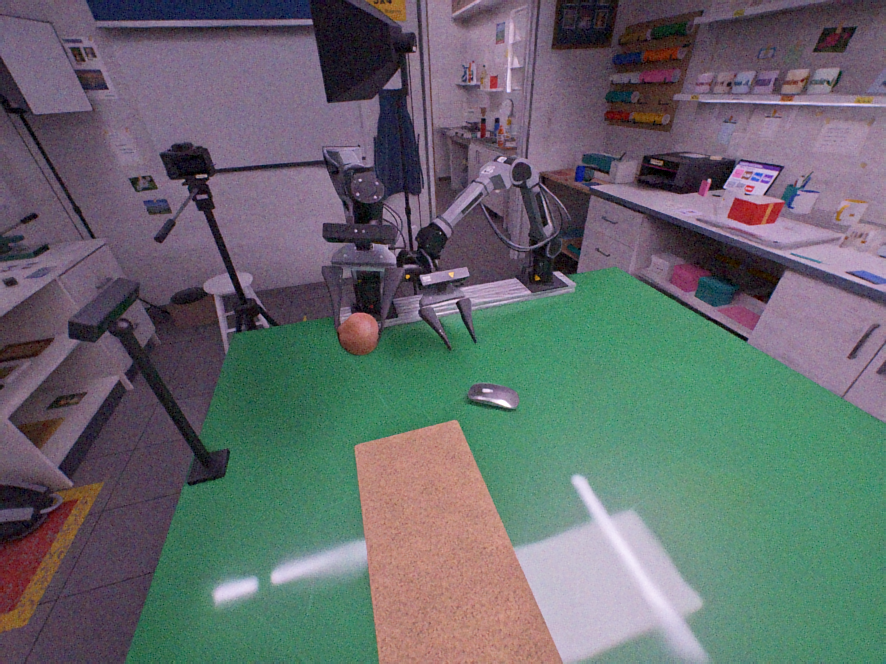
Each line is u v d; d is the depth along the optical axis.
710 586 0.498
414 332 1.039
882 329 1.212
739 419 0.734
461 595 0.498
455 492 0.623
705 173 2.154
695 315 1.055
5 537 1.433
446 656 0.445
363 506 0.609
